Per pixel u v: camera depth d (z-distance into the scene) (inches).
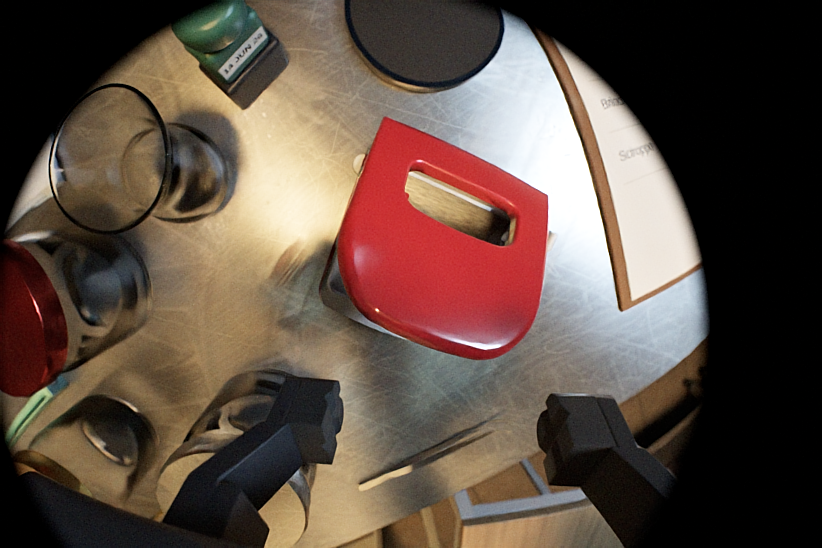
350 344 9.39
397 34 6.36
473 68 6.58
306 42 6.70
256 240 8.37
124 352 9.56
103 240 8.34
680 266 8.18
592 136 7.15
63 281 8.75
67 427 10.70
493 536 17.58
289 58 6.83
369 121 7.35
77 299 8.96
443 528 61.38
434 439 10.56
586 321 9.06
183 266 8.62
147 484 11.54
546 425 3.03
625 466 2.19
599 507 2.52
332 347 9.43
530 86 6.93
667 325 9.06
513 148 7.48
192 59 6.77
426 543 63.04
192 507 2.28
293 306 9.00
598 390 9.90
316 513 11.84
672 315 8.94
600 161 7.36
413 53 6.51
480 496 58.22
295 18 6.48
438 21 6.20
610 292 8.73
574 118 7.13
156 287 8.83
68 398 10.23
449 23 6.21
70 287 8.82
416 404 10.09
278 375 9.77
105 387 10.03
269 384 9.89
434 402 10.06
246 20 4.68
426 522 32.40
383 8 6.13
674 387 50.05
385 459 10.87
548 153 7.49
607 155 7.25
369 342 9.36
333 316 9.09
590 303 8.86
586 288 8.71
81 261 8.55
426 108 7.22
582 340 9.28
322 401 3.09
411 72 6.66
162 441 10.76
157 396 10.10
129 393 10.09
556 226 8.13
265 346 9.44
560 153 7.47
